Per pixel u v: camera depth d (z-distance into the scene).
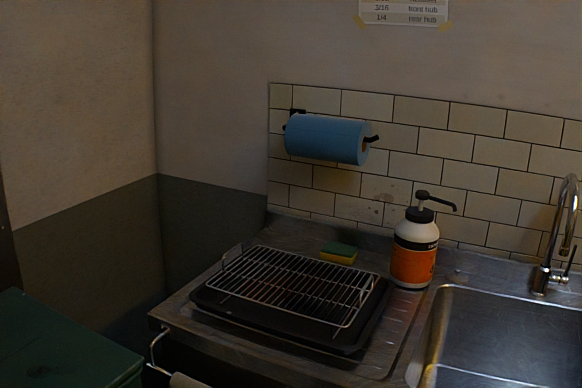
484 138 1.120
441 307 1.171
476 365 1.168
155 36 1.512
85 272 1.409
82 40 1.252
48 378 0.780
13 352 0.832
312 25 1.257
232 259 1.272
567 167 1.036
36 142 1.172
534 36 1.001
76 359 0.846
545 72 1.012
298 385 0.855
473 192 1.169
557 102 1.017
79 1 1.208
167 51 1.505
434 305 1.143
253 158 1.462
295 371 0.848
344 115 1.278
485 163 1.135
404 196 1.261
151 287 1.735
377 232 1.327
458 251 1.213
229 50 1.397
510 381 1.124
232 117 1.457
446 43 1.108
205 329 0.960
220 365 0.949
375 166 1.277
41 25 1.110
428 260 1.122
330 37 1.243
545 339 1.063
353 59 1.232
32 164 1.171
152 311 1.009
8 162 1.097
